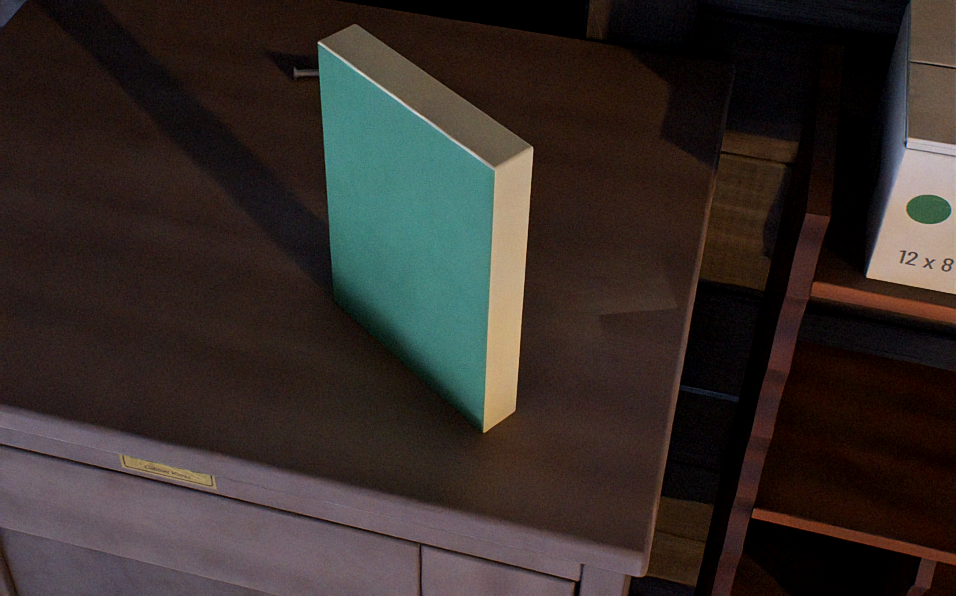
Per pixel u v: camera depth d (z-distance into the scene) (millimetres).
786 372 1112
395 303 898
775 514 1236
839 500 1245
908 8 1089
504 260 790
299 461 868
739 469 1239
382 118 803
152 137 1115
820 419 1315
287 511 920
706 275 1510
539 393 911
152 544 991
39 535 1027
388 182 832
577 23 1341
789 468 1271
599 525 832
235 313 966
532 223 1037
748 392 1315
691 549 1833
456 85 1169
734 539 1278
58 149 1103
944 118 974
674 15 1190
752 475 1217
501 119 1134
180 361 932
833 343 1522
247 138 1114
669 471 1742
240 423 891
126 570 1042
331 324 958
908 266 1030
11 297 978
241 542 956
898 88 1049
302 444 878
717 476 1722
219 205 1052
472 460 869
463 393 878
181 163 1090
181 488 935
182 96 1156
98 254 1011
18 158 1094
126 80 1173
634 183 1072
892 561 1399
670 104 1149
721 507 1433
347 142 851
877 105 1240
